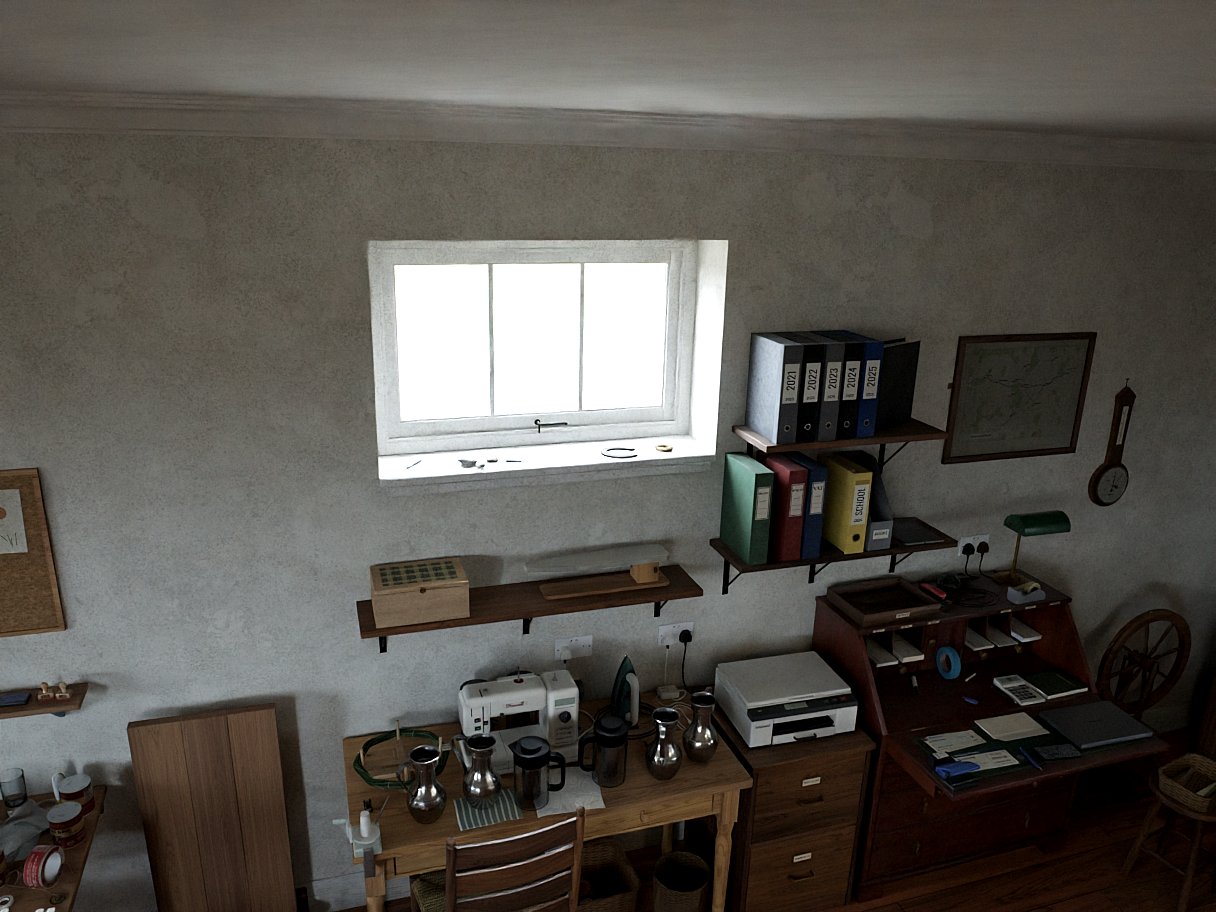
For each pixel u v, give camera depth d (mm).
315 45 1365
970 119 2621
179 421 2709
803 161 3075
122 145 2452
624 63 1522
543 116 2687
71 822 2663
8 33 1258
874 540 3320
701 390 3380
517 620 3260
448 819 2783
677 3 973
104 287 2541
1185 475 4099
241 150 2546
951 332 3468
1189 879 3375
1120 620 4252
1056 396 3711
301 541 2933
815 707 3197
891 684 3567
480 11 1049
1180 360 3880
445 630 3185
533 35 1229
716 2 962
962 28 1074
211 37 1291
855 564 3657
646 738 3211
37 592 2715
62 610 2759
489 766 2805
